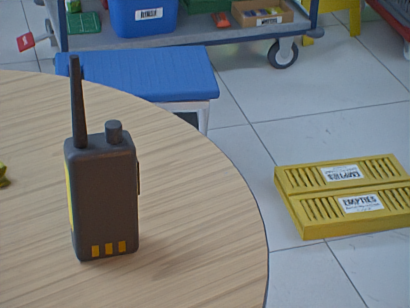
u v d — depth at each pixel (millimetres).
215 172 853
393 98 3064
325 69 3241
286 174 2564
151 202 809
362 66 3267
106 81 2135
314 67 3252
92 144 680
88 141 684
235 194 823
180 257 744
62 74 2161
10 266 730
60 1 2755
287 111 2973
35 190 822
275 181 2591
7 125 920
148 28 2982
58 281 715
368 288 2224
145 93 2091
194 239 764
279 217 2469
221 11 3190
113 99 971
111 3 2950
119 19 2933
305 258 2320
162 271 728
